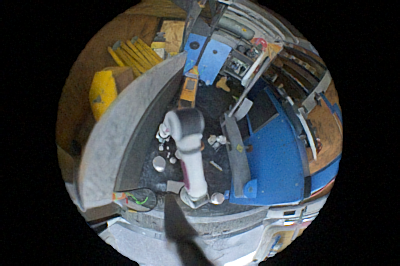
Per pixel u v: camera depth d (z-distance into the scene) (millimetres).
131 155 341
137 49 214
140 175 504
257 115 587
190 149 204
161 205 450
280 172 309
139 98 207
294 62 445
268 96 502
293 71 649
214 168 716
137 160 429
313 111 438
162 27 255
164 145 675
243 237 706
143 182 488
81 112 117
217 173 702
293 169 238
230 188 663
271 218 488
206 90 1230
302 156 239
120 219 243
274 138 420
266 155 446
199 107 1000
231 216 524
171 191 378
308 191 102
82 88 83
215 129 920
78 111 98
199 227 428
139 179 487
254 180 437
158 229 332
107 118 106
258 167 478
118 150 165
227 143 590
